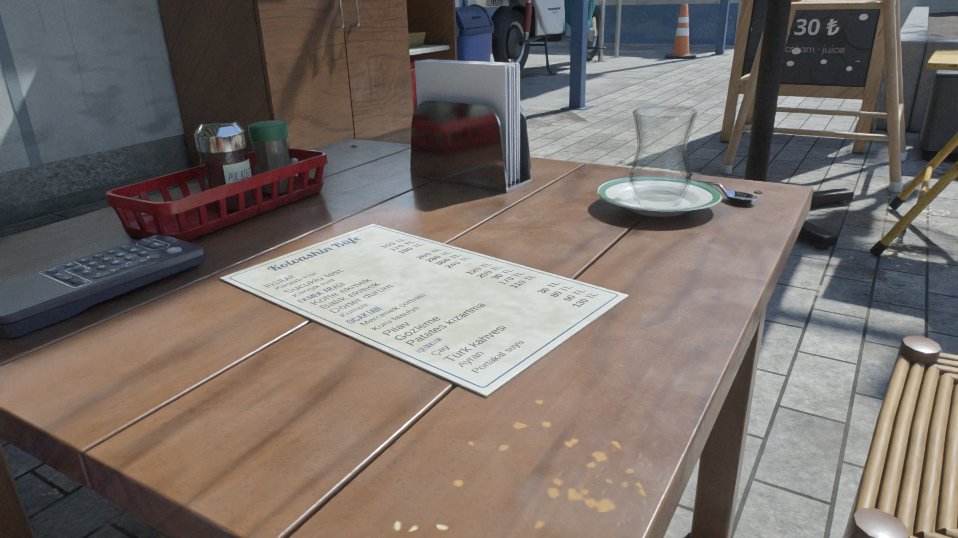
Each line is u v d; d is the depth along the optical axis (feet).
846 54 8.414
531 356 1.205
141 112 7.748
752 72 7.360
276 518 0.857
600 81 15.647
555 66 18.907
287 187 2.110
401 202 2.130
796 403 3.519
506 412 1.057
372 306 1.417
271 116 7.272
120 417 1.075
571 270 1.578
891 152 6.871
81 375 1.199
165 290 1.539
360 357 1.230
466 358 1.206
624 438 0.987
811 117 10.807
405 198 2.170
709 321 1.320
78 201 7.324
